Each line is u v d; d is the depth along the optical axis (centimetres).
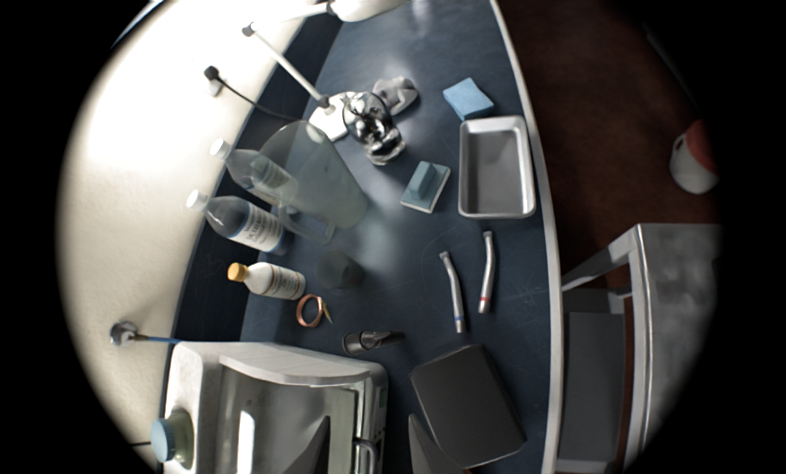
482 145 43.5
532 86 141.9
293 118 64.6
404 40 66.9
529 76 145.5
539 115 132.9
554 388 26.9
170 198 38.7
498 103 45.6
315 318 44.2
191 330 39.6
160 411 31.9
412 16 71.8
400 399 33.7
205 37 41.1
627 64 119.3
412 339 36.4
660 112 102.2
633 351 78.4
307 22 69.9
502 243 36.3
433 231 41.5
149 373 32.2
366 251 45.1
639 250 29.2
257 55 55.2
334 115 59.8
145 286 33.9
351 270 44.9
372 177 50.9
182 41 36.6
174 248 39.4
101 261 27.5
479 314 34.1
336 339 41.1
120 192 30.4
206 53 42.2
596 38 135.1
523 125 38.5
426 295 38.1
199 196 35.1
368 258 44.4
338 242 48.3
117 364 27.6
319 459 8.7
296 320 45.7
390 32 72.2
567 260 102.6
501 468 25.3
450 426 26.1
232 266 35.9
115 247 29.7
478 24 57.6
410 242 42.4
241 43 50.1
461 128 43.2
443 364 29.3
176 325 37.1
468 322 34.3
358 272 44.2
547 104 133.3
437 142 47.8
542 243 34.0
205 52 41.9
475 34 56.3
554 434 24.6
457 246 38.9
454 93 48.3
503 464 25.4
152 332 34.1
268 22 37.0
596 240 99.8
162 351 35.2
